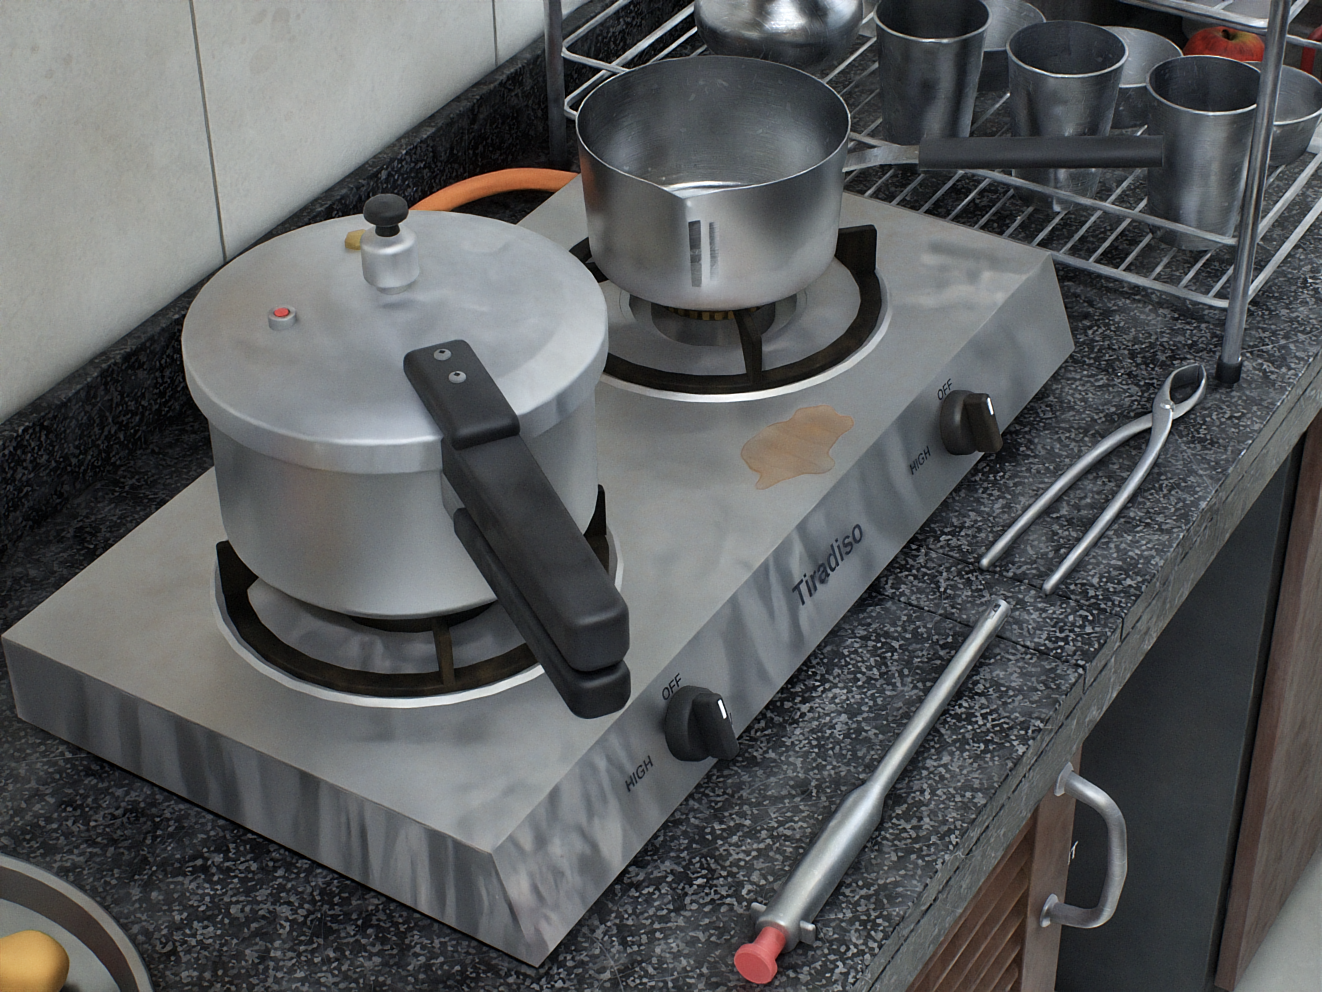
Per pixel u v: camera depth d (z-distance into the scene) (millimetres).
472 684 1277
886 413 1461
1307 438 1887
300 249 1293
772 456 1430
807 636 1391
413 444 1181
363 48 1693
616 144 1548
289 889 1290
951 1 1724
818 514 1397
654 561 1357
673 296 1473
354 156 1722
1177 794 2111
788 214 1447
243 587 1331
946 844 1309
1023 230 1777
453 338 1221
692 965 1246
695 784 1313
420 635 1312
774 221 1445
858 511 1428
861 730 1377
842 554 1416
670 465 1424
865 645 1432
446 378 1179
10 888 1278
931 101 1696
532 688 1279
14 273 1469
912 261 1588
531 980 1240
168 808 1337
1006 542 1492
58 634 1317
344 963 1250
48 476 1520
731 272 1459
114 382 1546
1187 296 1615
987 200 1810
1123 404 1612
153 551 1370
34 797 1345
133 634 1316
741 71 1549
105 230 1526
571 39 1802
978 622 1422
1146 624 1496
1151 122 1620
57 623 1324
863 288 1553
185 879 1297
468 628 1315
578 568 1082
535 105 1862
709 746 1295
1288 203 1704
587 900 1246
